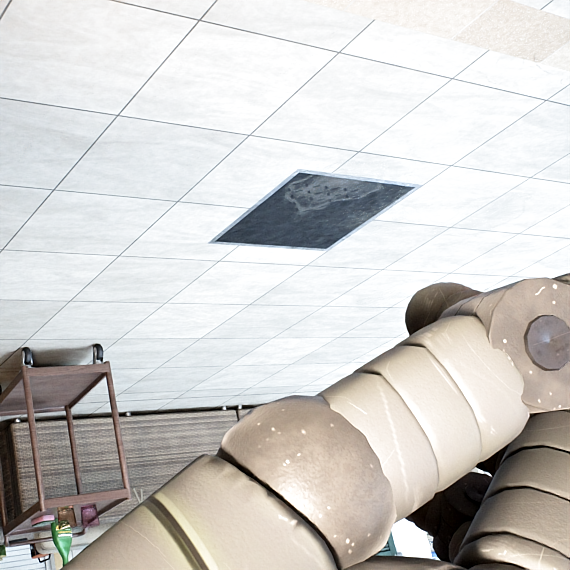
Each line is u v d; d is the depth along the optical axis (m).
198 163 3.055
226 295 4.289
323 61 2.653
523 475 0.124
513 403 0.117
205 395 5.935
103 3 2.216
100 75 2.483
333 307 4.807
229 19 2.379
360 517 0.106
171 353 4.939
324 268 4.238
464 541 0.121
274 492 0.105
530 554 0.112
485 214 4.046
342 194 3.525
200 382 5.614
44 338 4.295
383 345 5.739
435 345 0.117
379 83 2.832
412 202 3.747
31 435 4.180
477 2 2.547
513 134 3.366
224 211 3.441
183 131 2.845
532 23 2.705
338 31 2.532
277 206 3.498
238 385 5.880
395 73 2.799
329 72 2.714
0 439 5.506
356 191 3.528
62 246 3.419
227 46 2.485
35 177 2.909
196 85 2.626
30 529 4.636
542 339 0.119
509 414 0.117
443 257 4.453
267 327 4.880
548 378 0.119
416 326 0.176
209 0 2.291
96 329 4.335
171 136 2.857
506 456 0.134
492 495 0.126
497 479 0.128
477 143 3.370
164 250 3.655
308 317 4.874
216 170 3.127
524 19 2.676
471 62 2.835
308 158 3.192
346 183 3.442
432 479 0.113
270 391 6.215
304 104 2.852
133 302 4.112
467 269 4.704
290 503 0.104
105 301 4.027
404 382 0.113
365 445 0.109
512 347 0.118
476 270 4.751
